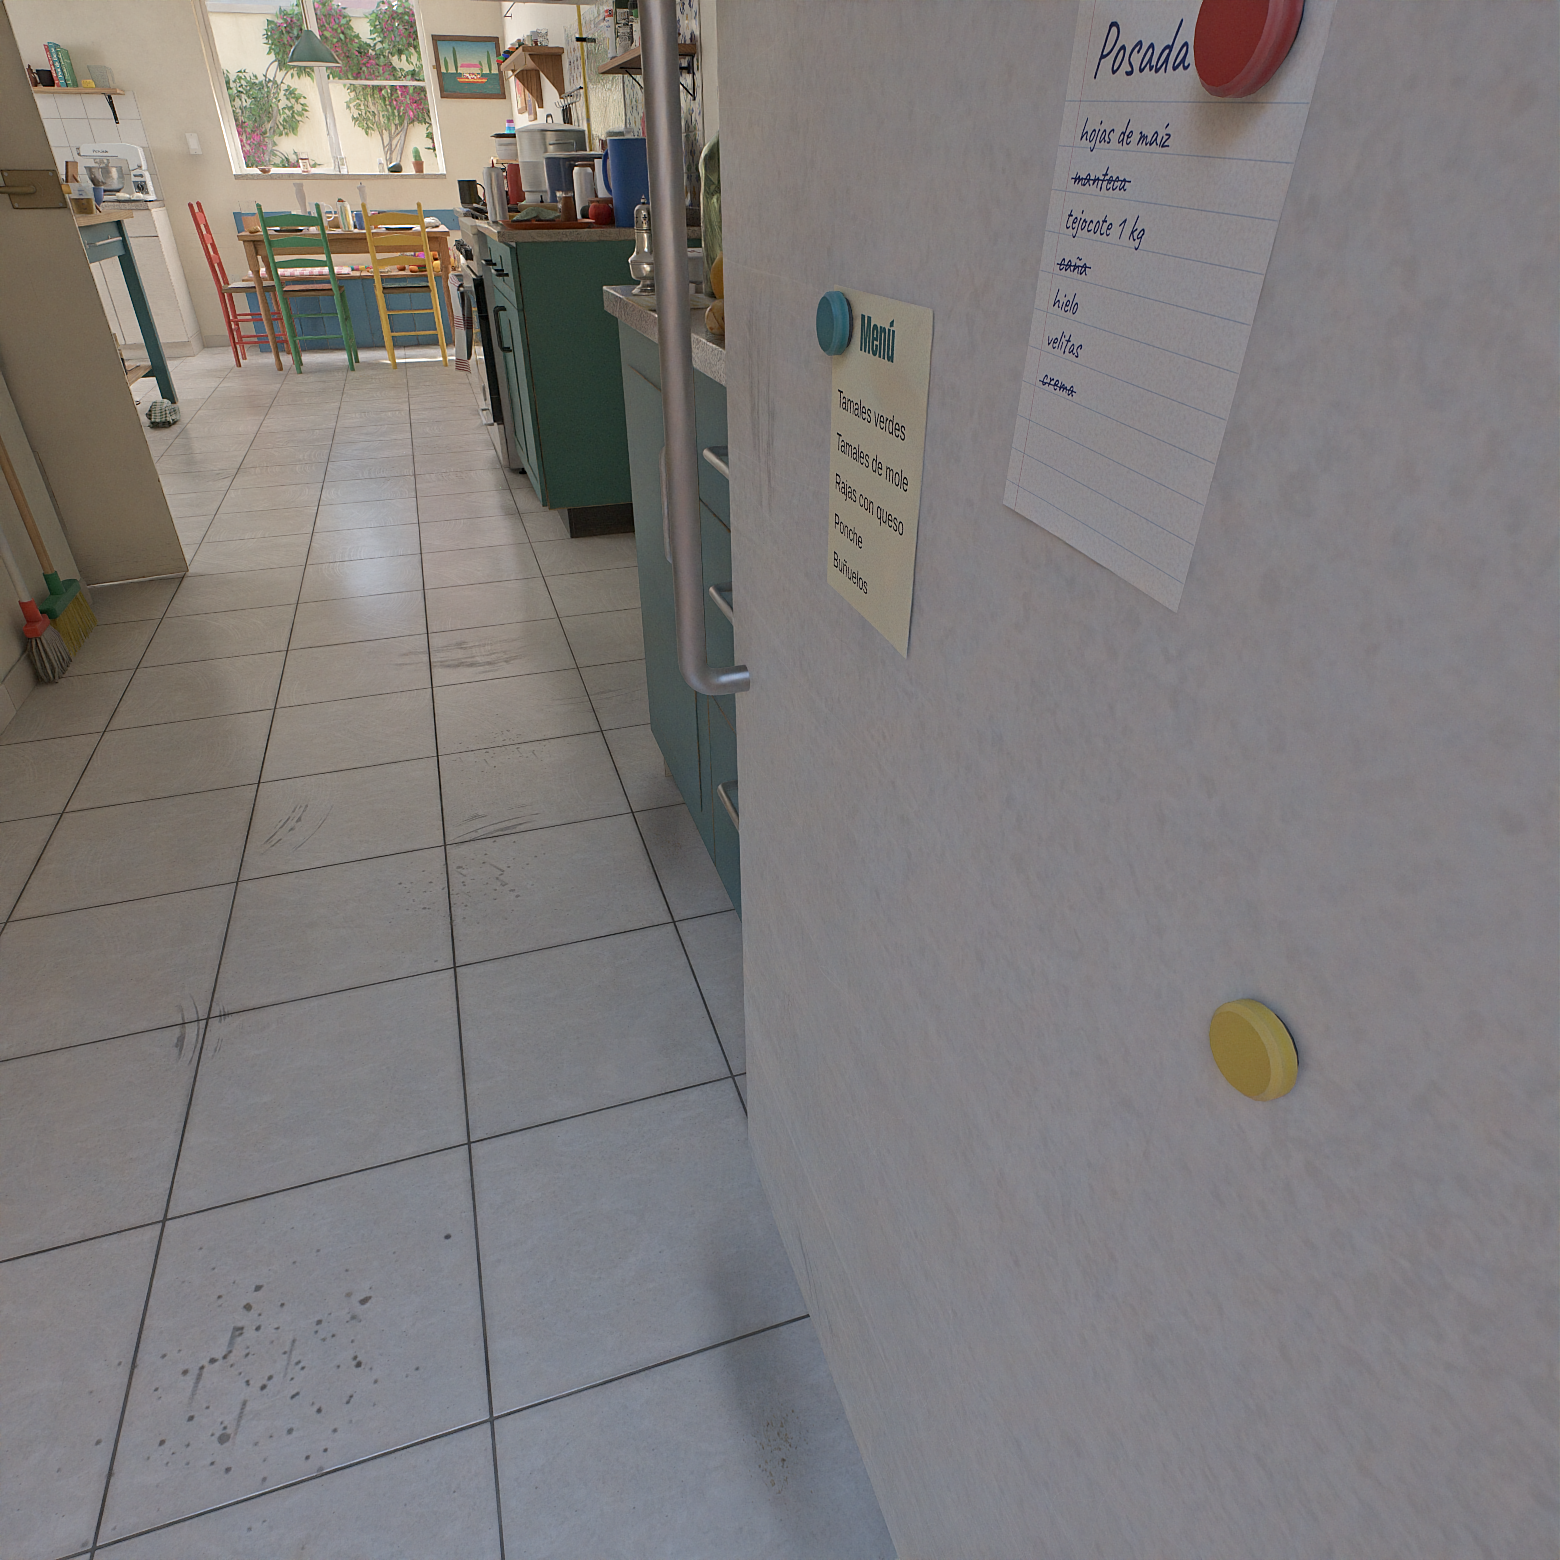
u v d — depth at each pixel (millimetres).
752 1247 1149
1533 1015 207
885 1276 686
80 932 1630
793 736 677
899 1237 641
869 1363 766
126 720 2262
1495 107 184
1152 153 267
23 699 2339
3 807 1952
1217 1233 321
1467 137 189
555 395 3139
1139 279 280
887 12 390
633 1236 1161
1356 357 220
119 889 1728
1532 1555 229
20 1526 914
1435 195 197
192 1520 918
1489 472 196
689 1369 1032
